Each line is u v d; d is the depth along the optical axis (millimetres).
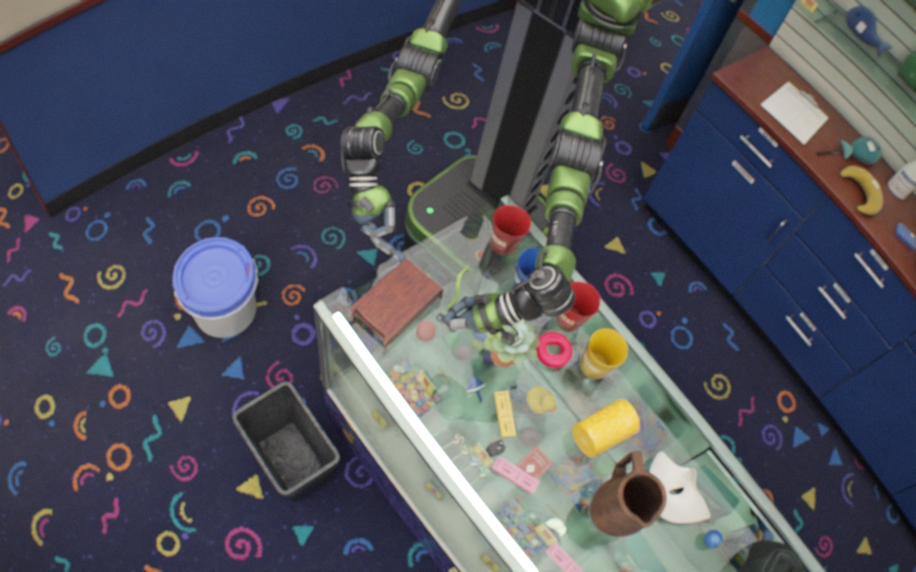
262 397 1947
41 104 2018
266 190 2698
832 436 2521
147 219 2540
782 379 2626
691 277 2815
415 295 1463
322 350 1645
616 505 1172
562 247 1191
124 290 2367
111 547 1886
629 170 3073
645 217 2941
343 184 2771
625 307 2681
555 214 1268
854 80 2096
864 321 2110
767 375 2625
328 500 2119
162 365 2249
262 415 2034
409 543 2089
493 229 1535
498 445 1333
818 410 2576
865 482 2428
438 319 1309
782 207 2222
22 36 1729
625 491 1322
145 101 2406
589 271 2742
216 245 2245
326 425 2249
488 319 1190
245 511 2048
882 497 2400
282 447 2177
